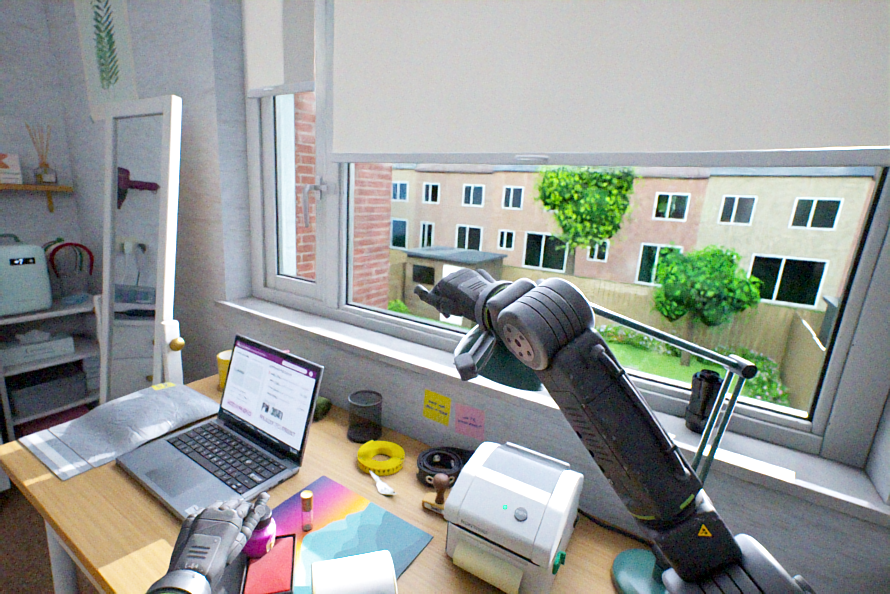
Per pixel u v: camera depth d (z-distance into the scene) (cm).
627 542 76.2
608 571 70.1
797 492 65.7
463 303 50.5
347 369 120.4
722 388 60.6
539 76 81.4
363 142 107.4
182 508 76.4
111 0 157.8
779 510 69.7
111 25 160.9
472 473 71.9
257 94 125.3
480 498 68.4
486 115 88.5
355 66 105.0
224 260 145.6
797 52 61.8
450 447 96.2
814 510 67.2
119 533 72.6
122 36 157.9
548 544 61.3
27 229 195.2
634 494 39.5
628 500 40.5
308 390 91.2
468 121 90.9
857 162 59.7
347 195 126.3
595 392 38.2
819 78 61.0
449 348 112.3
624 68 73.5
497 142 88.1
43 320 201.8
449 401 102.5
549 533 62.3
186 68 139.9
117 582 64.1
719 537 36.5
